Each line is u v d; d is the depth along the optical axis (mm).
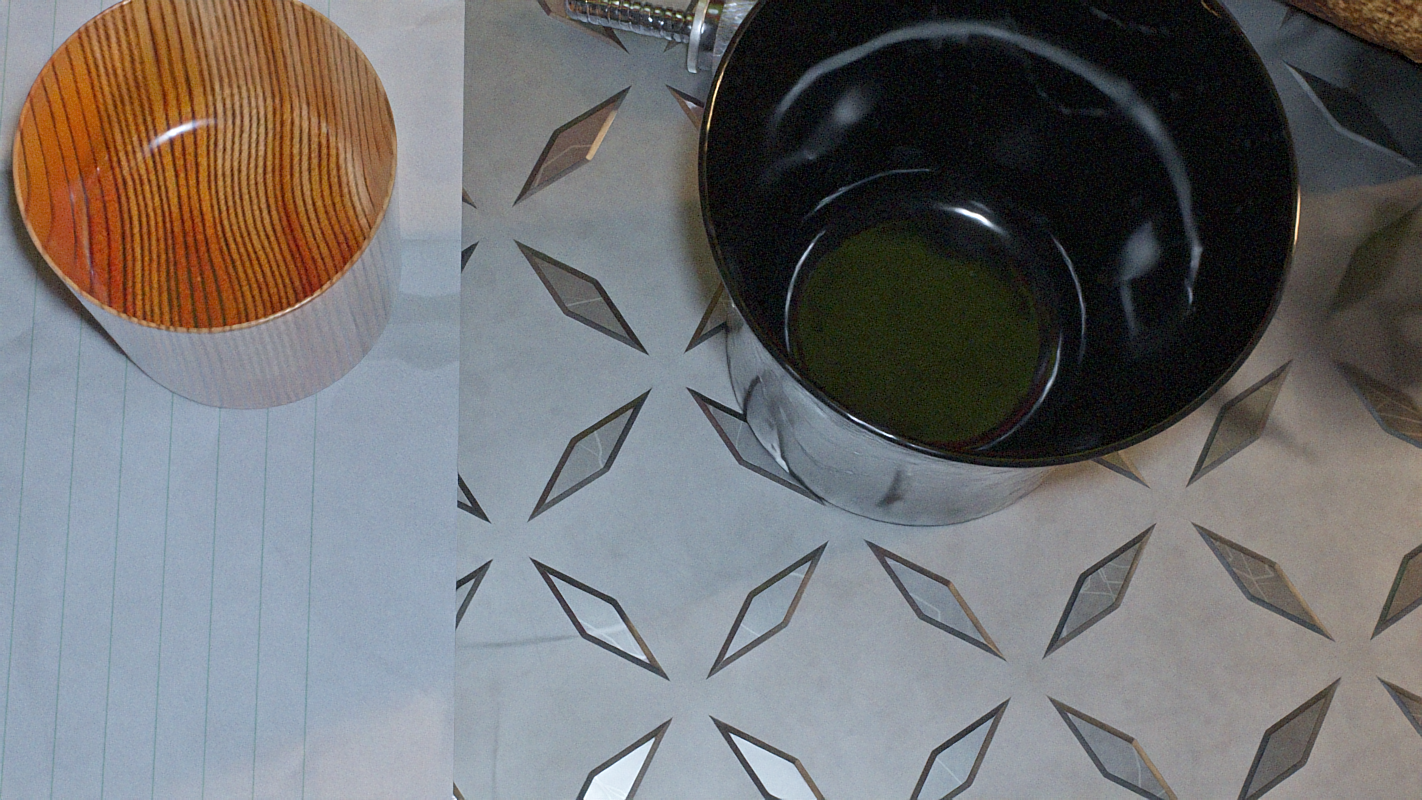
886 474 361
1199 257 350
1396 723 394
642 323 405
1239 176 340
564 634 389
